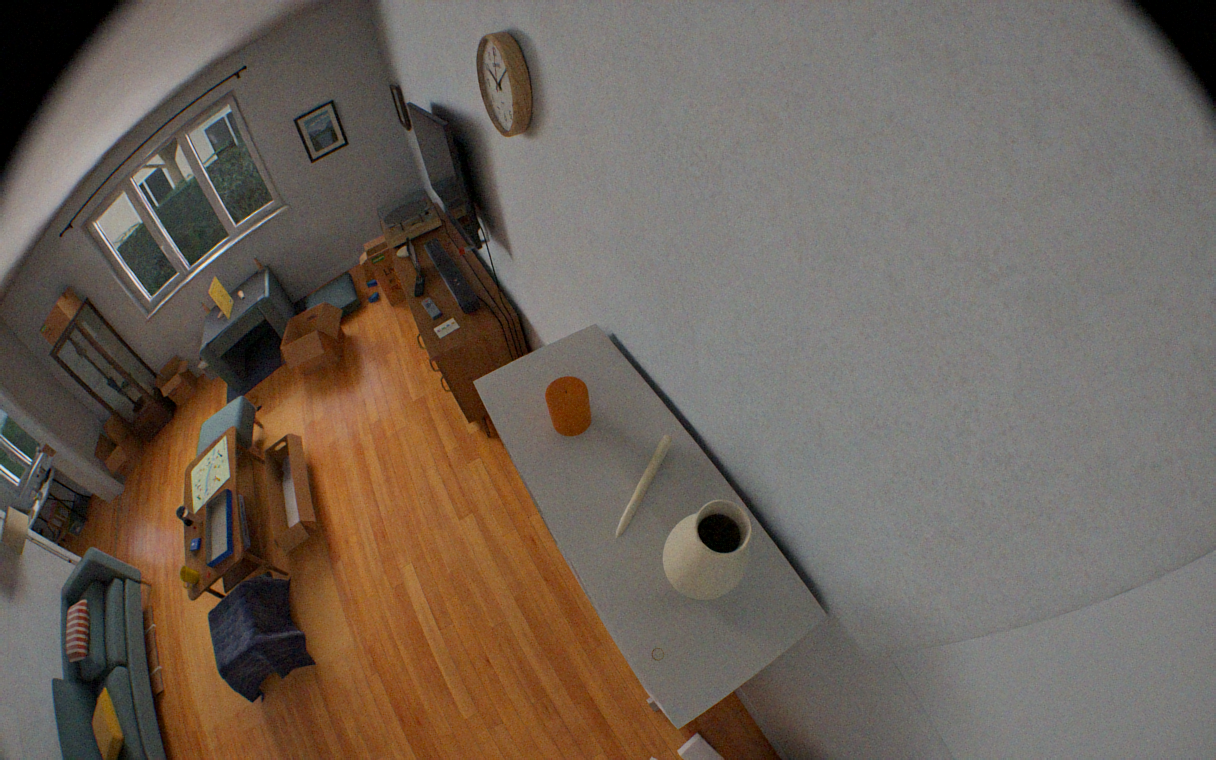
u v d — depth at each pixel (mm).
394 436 2234
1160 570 127
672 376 778
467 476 2114
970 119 141
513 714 1605
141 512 1979
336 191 2442
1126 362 127
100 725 728
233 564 1428
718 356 606
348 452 2191
